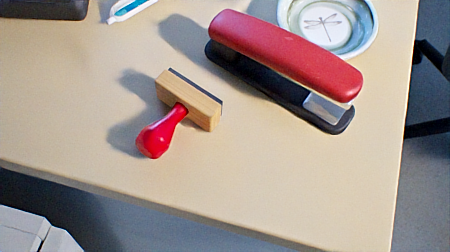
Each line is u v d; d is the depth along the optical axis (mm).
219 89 448
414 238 1156
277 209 400
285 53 399
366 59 470
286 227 393
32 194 575
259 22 420
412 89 1340
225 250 561
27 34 465
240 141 425
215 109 403
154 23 477
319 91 394
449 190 1214
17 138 417
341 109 433
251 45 409
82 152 414
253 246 513
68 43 462
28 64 450
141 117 431
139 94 441
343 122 429
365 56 471
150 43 467
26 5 450
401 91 456
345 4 484
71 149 415
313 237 391
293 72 396
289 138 429
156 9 485
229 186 407
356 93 388
